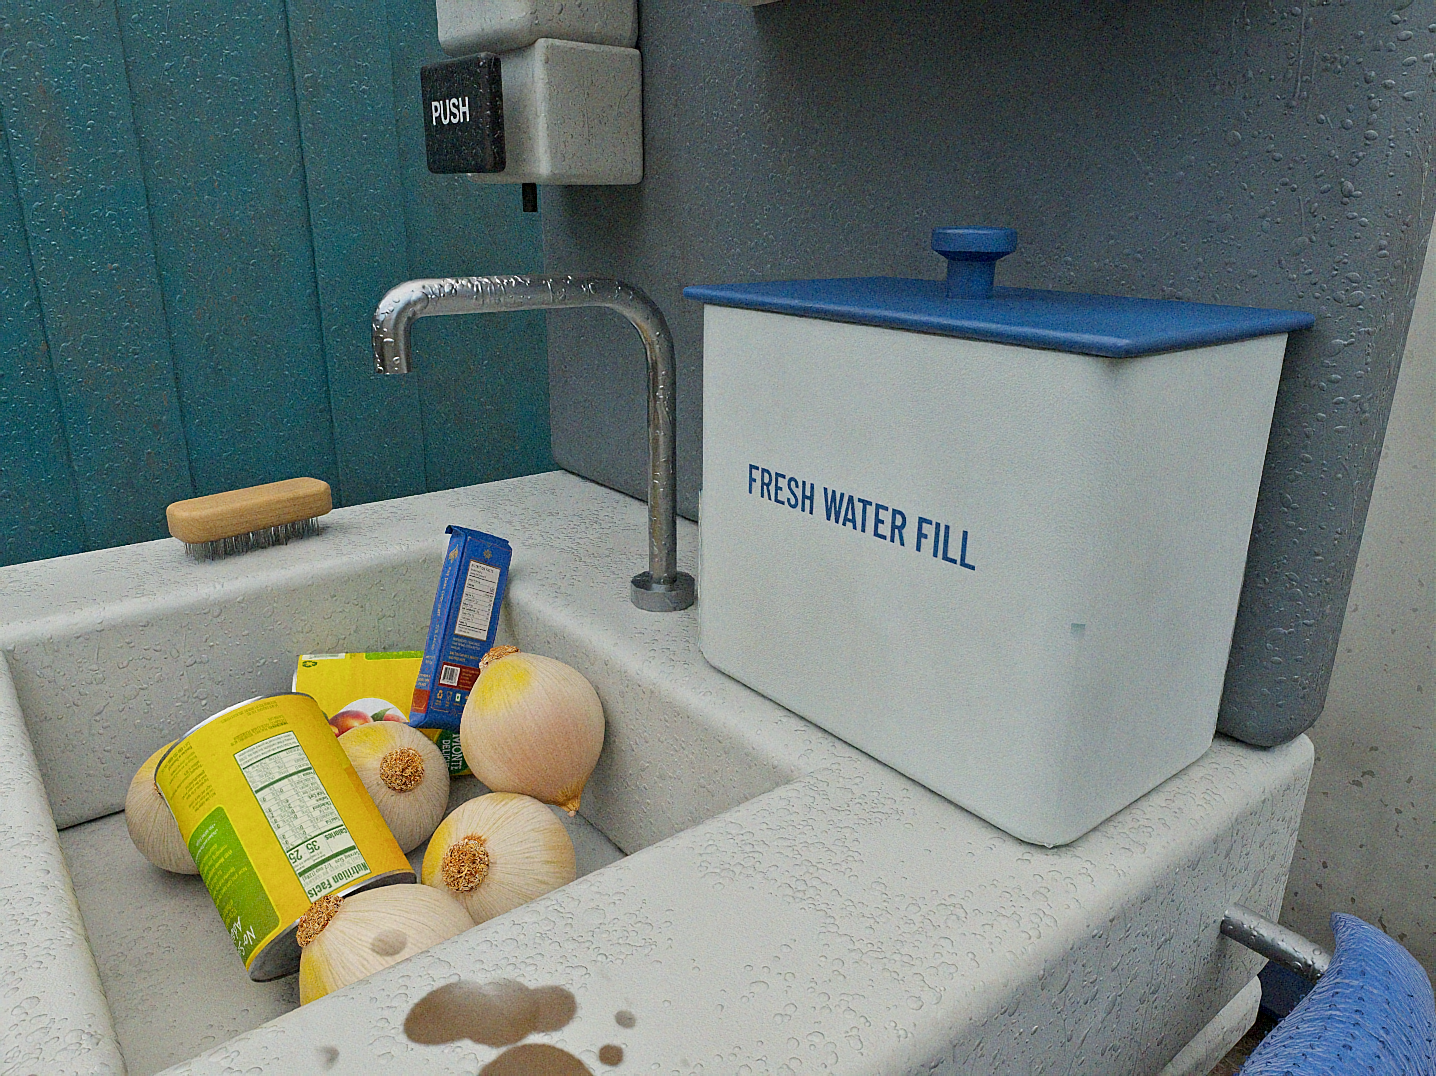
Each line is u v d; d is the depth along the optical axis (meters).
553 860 0.451
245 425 0.930
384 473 1.019
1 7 0.742
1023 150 0.429
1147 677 0.343
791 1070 0.255
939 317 0.324
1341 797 1.137
